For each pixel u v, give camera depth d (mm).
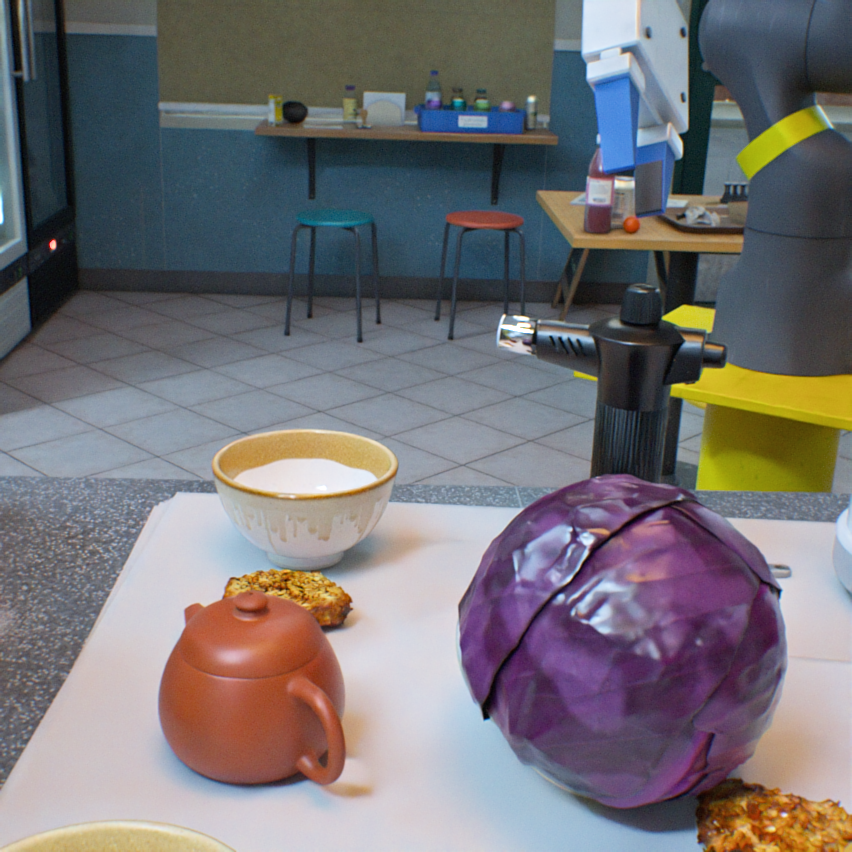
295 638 553
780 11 1162
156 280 5194
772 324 1235
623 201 2815
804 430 1252
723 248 2740
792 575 788
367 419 3734
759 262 1235
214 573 762
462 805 550
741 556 516
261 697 538
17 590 747
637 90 636
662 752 487
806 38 1151
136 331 4606
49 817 532
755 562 521
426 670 660
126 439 3494
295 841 523
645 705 480
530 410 3872
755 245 1237
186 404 3809
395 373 4205
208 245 5162
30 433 3514
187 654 551
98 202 5088
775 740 608
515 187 5118
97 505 874
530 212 5155
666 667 478
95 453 3380
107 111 4966
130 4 4832
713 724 490
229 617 561
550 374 4258
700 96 5017
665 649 480
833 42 1137
